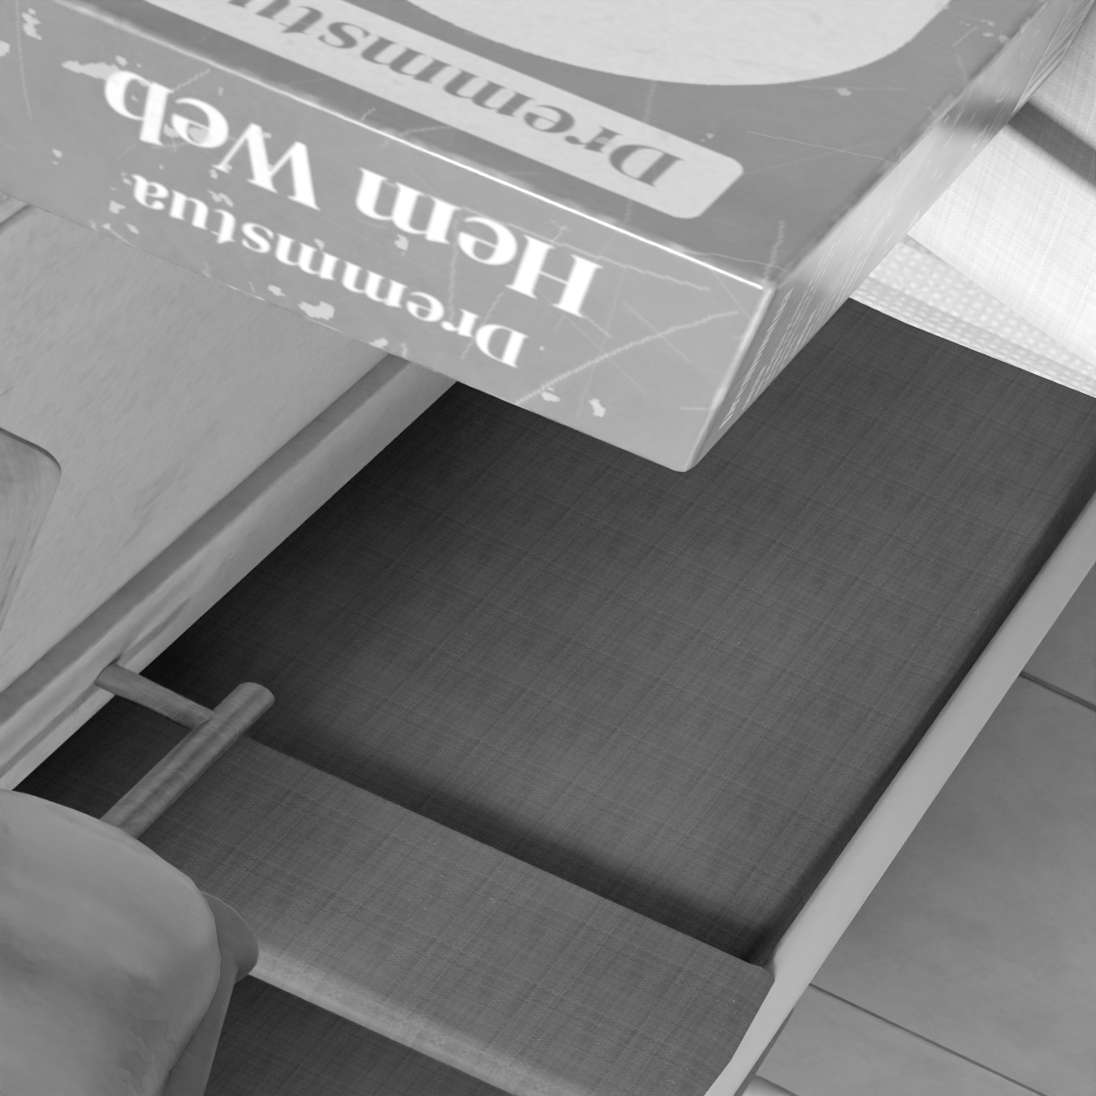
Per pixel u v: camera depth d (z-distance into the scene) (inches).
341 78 9.24
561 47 9.63
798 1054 79.52
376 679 38.70
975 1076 77.39
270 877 35.26
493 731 38.67
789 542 43.05
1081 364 13.36
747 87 9.73
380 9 9.54
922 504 44.59
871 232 10.14
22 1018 3.27
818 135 9.63
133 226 9.90
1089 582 62.52
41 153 9.78
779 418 45.01
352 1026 49.79
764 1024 36.12
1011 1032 75.40
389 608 39.66
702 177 9.33
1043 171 12.60
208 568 34.58
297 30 9.36
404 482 41.47
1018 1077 76.75
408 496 41.29
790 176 9.44
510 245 9.30
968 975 74.24
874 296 13.56
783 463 44.28
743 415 44.80
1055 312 13.14
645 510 42.58
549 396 9.78
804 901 38.64
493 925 35.76
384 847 36.13
